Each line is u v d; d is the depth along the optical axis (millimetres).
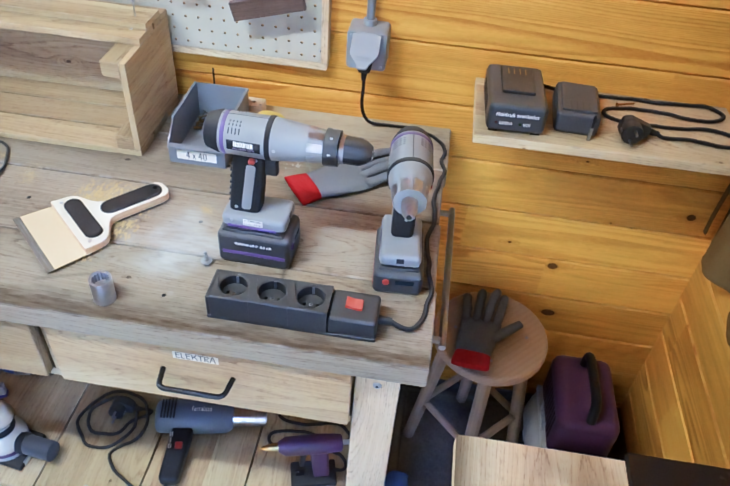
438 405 1921
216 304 948
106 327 969
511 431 1749
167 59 1300
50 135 1258
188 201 1160
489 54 1268
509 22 1222
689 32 1186
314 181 1193
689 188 1400
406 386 1964
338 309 942
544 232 1528
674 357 1581
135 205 1113
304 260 1069
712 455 1335
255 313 948
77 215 1081
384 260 986
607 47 1226
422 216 1165
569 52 1242
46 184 1172
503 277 1638
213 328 955
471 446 930
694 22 1174
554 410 1541
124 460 1507
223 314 960
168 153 1259
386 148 1277
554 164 1406
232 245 1030
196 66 1377
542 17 1207
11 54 1366
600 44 1224
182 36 1310
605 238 1514
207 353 993
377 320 938
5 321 1015
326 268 1058
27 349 1056
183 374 1038
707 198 1405
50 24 1185
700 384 1430
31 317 980
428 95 1343
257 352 955
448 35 1255
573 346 1763
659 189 1408
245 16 1216
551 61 1259
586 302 1656
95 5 1223
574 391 1544
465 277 1657
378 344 951
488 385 1494
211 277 1029
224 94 1319
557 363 1610
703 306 1468
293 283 967
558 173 1419
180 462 1467
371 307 949
